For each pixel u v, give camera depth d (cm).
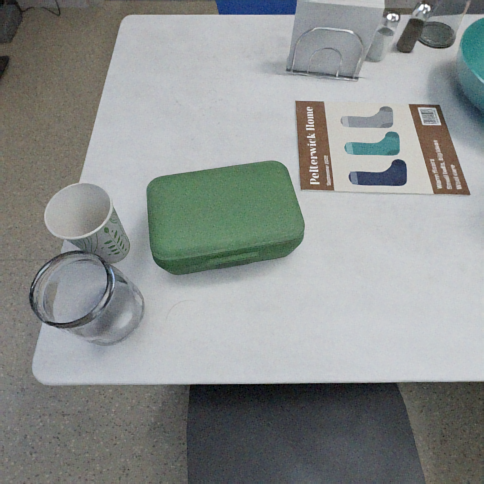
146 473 94.3
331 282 43.8
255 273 44.3
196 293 43.0
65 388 104.4
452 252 45.9
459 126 56.9
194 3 204.3
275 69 63.6
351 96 60.2
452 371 38.8
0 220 132.5
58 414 101.1
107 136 55.4
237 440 60.0
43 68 175.4
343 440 60.3
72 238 34.3
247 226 39.1
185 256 38.0
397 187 50.2
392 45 67.2
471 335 40.7
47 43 185.2
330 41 56.8
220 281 43.8
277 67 63.9
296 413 61.9
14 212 134.3
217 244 38.2
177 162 53.0
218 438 60.0
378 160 52.6
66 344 39.9
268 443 59.9
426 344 40.2
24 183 140.9
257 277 44.0
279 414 61.8
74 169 144.6
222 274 44.2
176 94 60.2
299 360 39.2
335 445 59.9
